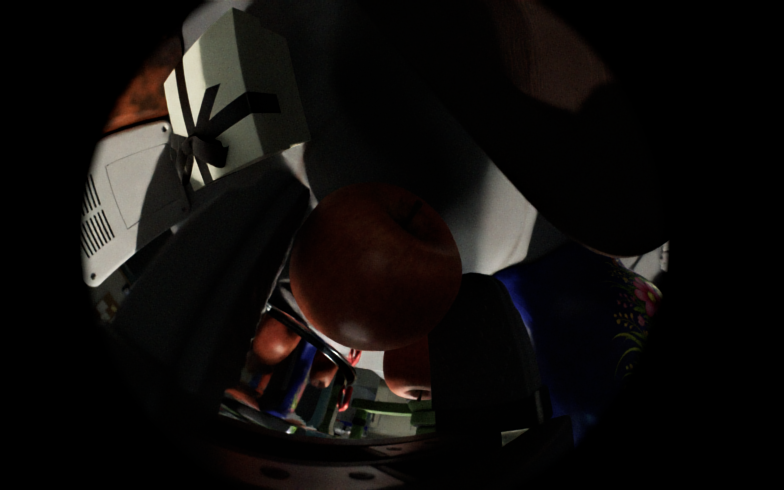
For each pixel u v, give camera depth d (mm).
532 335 79
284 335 84
